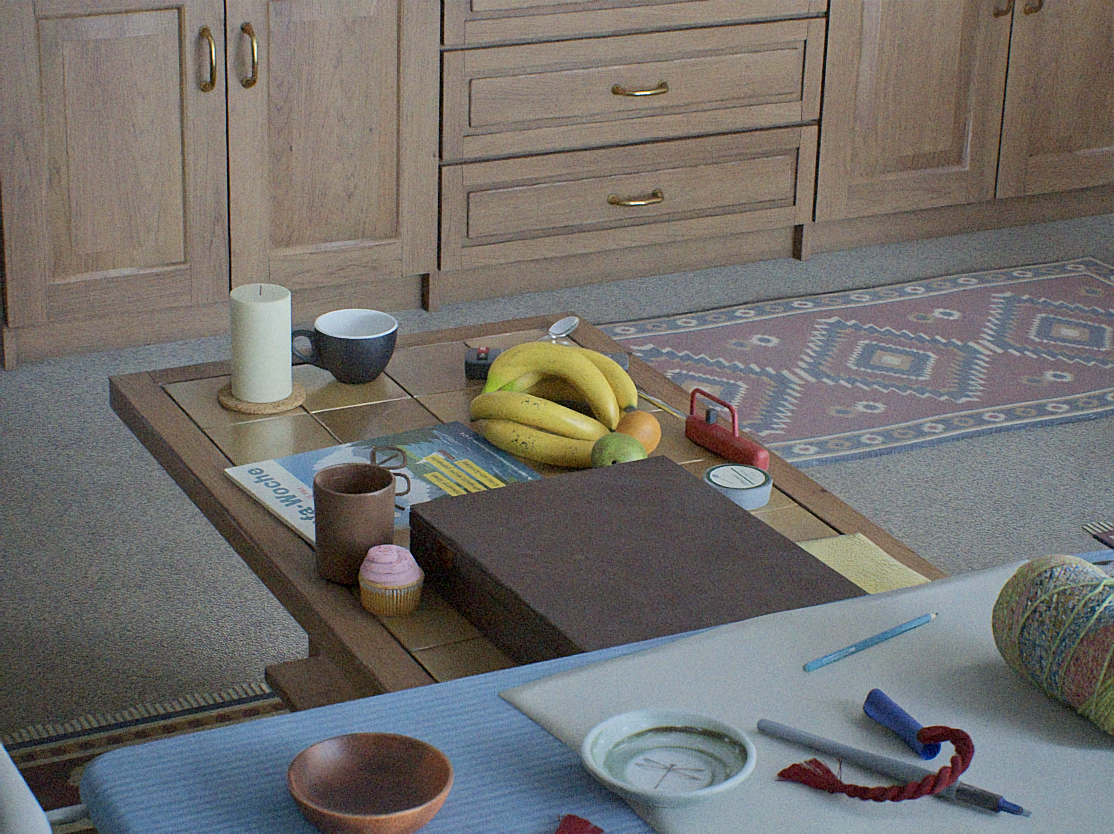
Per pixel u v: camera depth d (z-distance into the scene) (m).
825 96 4.940
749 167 4.920
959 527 3.922
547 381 2.919
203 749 1.444
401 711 1.492
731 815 1.394
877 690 1.501
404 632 2.389
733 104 4.862
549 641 2.270
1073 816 1.404
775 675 1.546
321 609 2.426
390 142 4.564
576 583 2.334
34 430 4.166
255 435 2.815
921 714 1.506
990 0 5.035
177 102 4.358
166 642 3.493
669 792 1.369
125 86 4.299
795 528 2.631
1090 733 1.491
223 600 3.616
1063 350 4.638
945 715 1.506
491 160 4.669
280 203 4.508
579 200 4.775
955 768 1.409
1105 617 1.474
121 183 4.357
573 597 2.308
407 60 4.515
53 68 4.237
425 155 4.597
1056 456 4.193
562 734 1.471
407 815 1.341
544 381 2.919
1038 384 4.473
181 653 3.465
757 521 2.472
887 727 1.474
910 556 2.575
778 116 4.907
